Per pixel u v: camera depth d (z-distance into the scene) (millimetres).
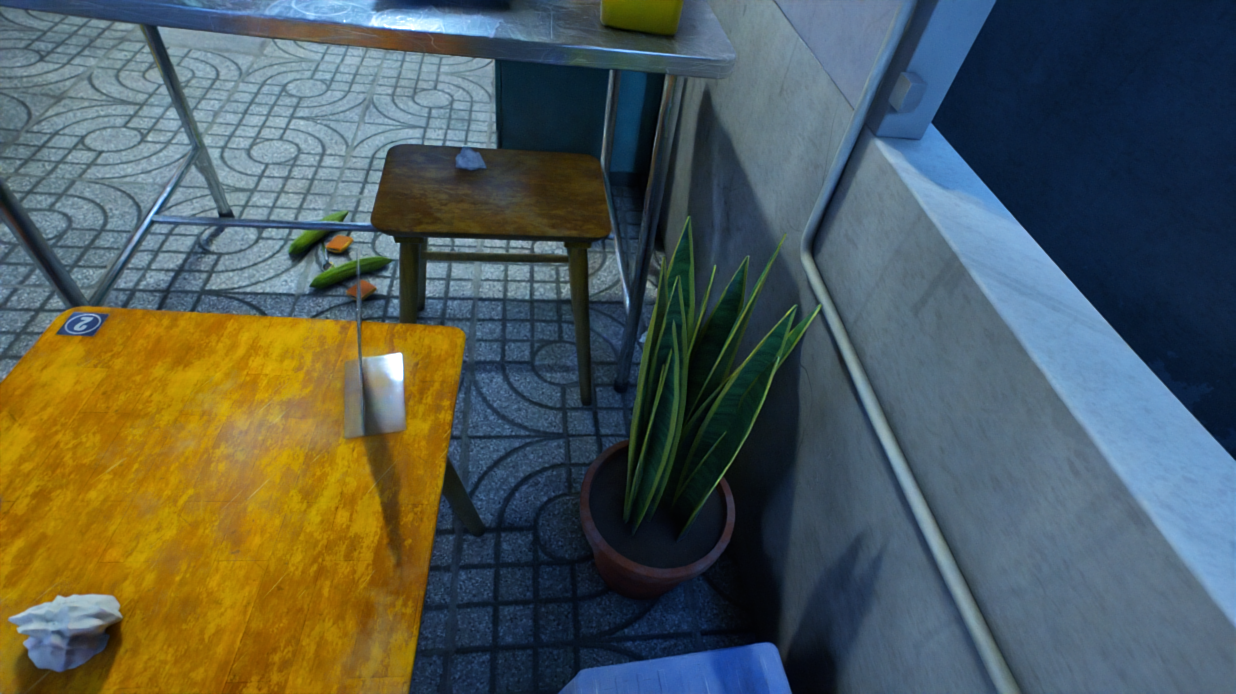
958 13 614
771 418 984
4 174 1543
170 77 1280
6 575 497
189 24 695
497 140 1724
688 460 847
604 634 1009
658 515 967
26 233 908
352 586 525
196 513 548
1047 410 472
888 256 676
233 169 1690
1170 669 387
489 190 1059
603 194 1100
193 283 1392
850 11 760
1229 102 1168
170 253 1444
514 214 1023
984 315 536
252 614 500
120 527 532
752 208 1074
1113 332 520
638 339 1473
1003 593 512
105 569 508
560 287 1557
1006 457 510
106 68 1934
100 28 2092
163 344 664
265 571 523
